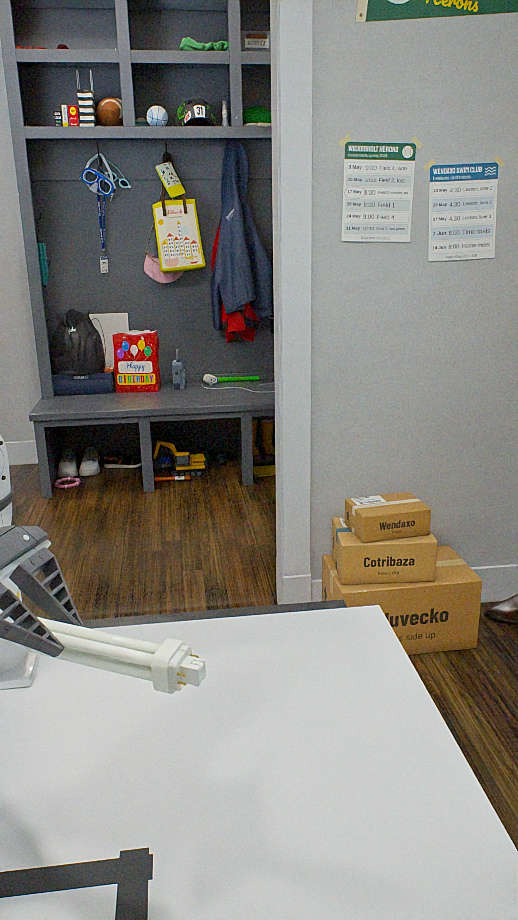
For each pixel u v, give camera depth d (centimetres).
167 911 62.5
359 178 211.7
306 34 196.4
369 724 85.4
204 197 391.8
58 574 62.1
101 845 69.3
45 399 384.5
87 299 400.1
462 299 227.2
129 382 395.1
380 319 225.7
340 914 62.0
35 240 359.4
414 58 203.7
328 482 240.6
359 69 202.7
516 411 241.7
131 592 273.0
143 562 297.2
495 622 248.3
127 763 79.8
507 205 220.0
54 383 389.4
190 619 109.4
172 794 75.4
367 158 210.3
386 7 198.6
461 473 246.1
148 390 396.7
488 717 200.9
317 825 71.2
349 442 237.1
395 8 198.9
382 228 216.8
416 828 70.6
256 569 289.5
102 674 95.8
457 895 63.5
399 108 207.3
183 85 373.5
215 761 79.9
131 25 362.0
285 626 106.5
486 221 220.4
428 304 226.3
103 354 391.9
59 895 64.2
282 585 249.1
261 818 72.1
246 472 380.1
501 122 212.2
